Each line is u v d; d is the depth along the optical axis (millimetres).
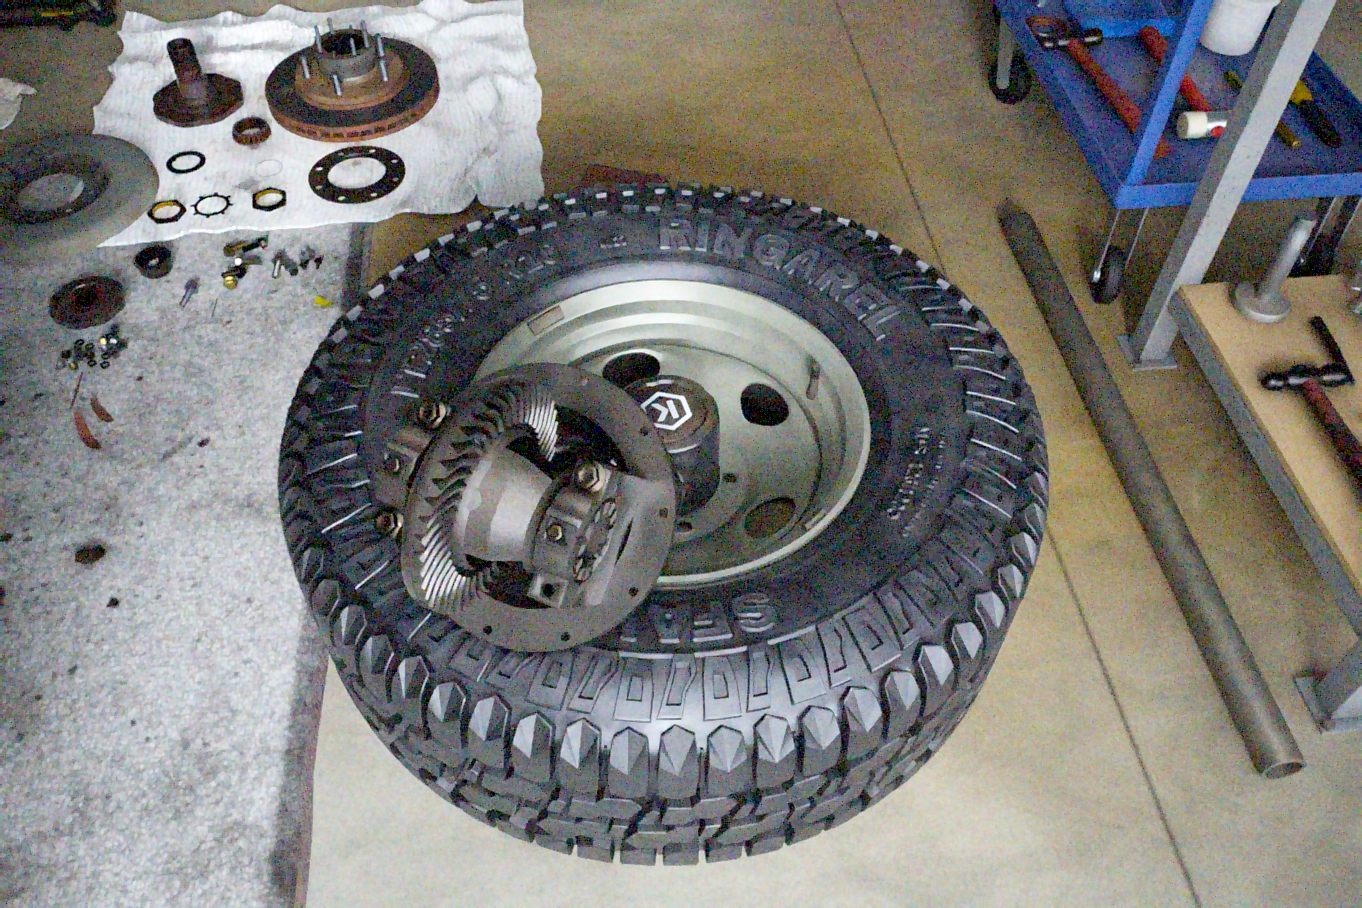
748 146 1995
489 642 987
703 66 2166
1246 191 1571
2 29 2223
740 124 2040
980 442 1155
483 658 989
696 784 970
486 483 859
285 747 1237
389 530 896
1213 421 1577
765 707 969
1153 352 1635
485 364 1262
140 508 1449
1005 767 1237
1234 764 1242
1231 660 1277
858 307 1301
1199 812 1206
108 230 1787
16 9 2274
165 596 1363
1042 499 1138
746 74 2150
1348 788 1226
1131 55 1833
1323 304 1513
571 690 976
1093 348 1603
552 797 1030
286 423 1212
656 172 1942
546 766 971
